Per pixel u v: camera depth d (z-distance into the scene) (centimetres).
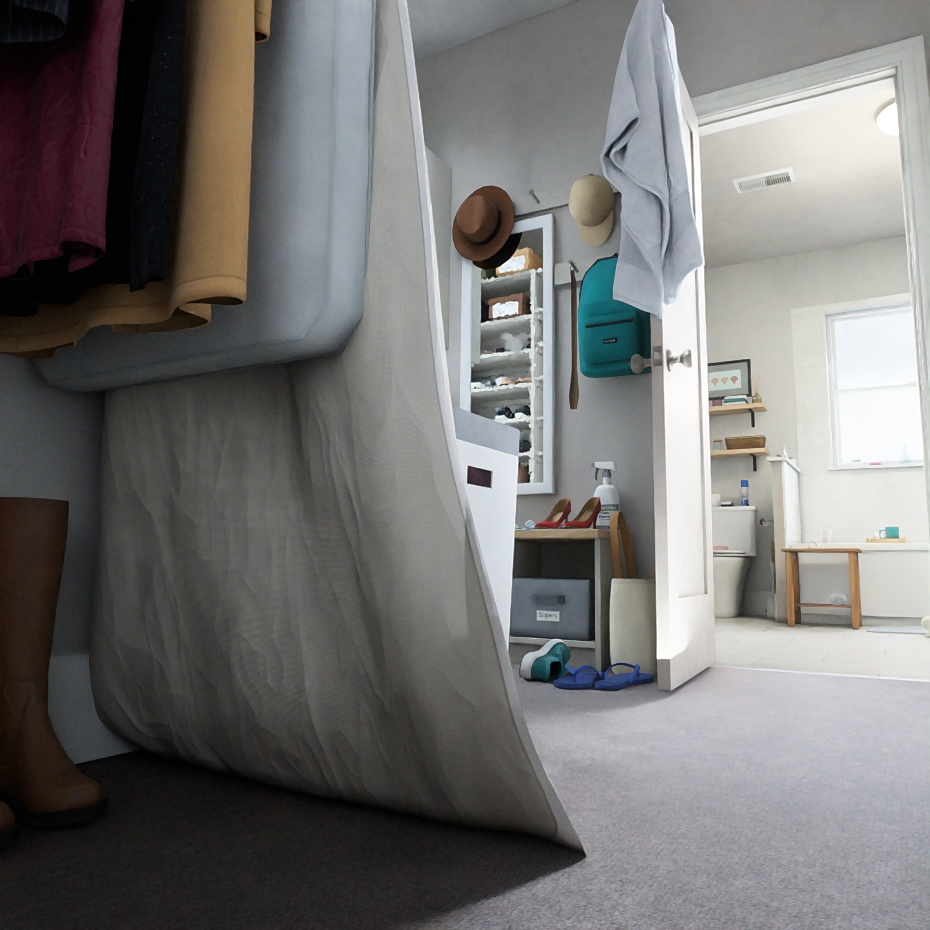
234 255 83.4
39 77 85.6
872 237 554.2
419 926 70.9
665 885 80.8
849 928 71.1
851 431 558.9
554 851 90.4
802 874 83.9
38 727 103.8
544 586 261.6
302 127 97.5
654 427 211.4
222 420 114.8
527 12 333.6
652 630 238.4
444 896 77.6
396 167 102.0
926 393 241.1
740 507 560.8
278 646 106.9
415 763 94.6
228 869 83.4
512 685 87.7
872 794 114.2
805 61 274.5
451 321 337.0
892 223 531.0
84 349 115.7
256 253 98.4
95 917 71.2
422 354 97.2
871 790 116.3
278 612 107.9
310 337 94.5
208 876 81.4
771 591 562.2
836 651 316.0
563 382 306.1
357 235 98.4
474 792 91.3
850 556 438.0
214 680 111.7
